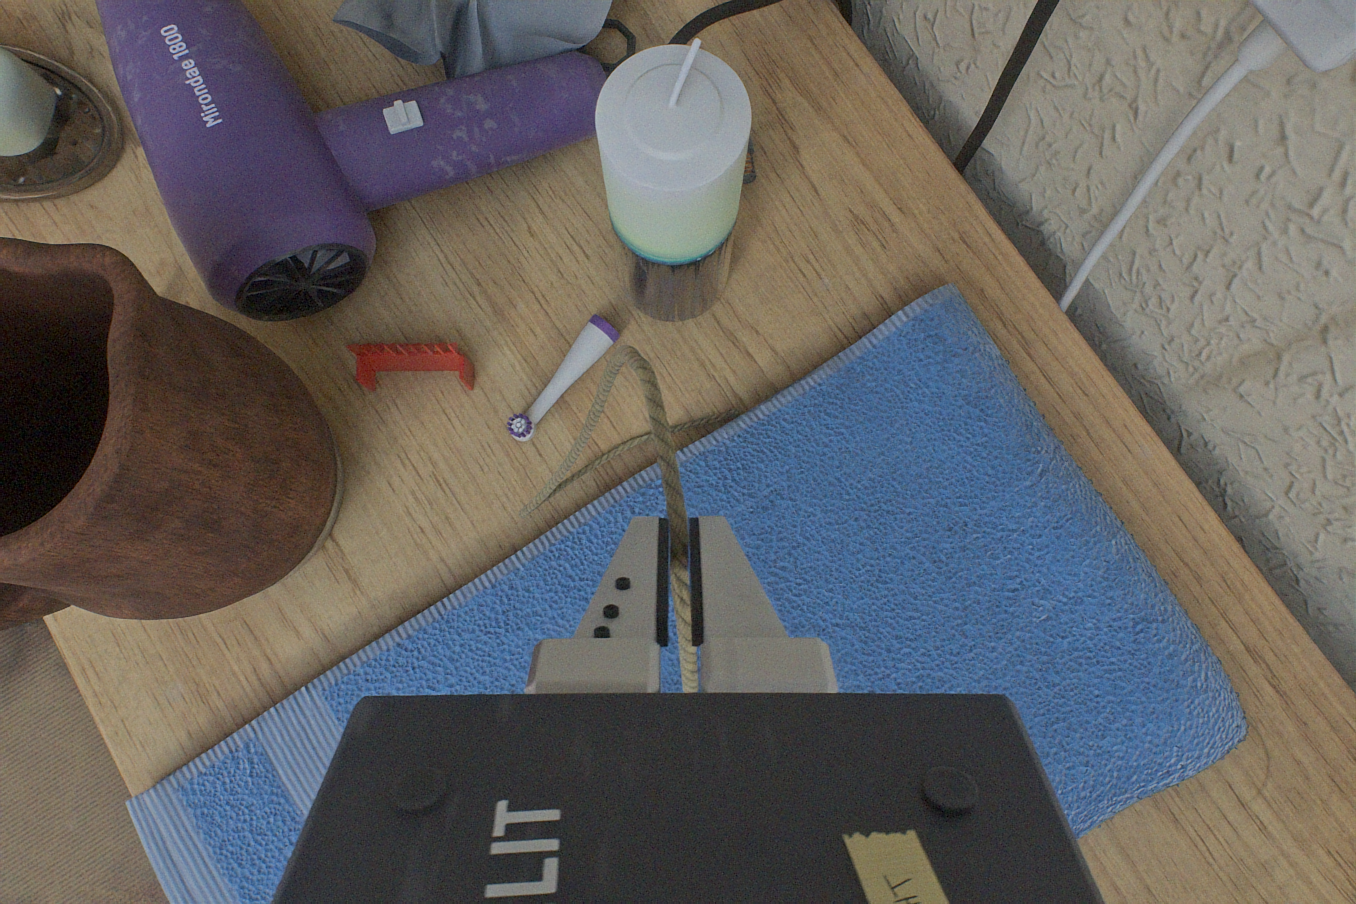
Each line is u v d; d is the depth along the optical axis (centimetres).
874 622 42.2
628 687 12.9
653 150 33.0
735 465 43.4
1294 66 32.2
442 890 9.5
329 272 43.6
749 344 46.8
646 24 50.2
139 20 42.1
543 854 9.9
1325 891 41.8
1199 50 35.1
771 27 50.0
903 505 43.2
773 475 43.3
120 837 121.5
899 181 48.2
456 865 9.8
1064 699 41.4
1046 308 46.8
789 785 10.6
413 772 10.7
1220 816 42.4
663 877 9.6
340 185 42.7
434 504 45.7
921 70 52.0
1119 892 41.9
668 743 11.2
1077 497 42.2
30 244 29.3
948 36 48.2
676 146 32.9
